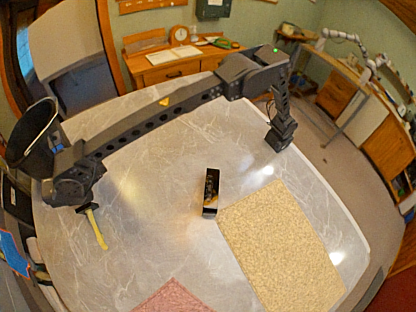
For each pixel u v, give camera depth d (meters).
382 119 1.307
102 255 0.405
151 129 0.273
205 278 0.409
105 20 0.753
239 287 0.395
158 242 0.463
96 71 2.464
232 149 0.697
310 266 0.423
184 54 1.017
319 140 1.864
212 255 0.454
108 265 0.390
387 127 1.278
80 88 2.147
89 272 0.357
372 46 1.206
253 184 0.610
